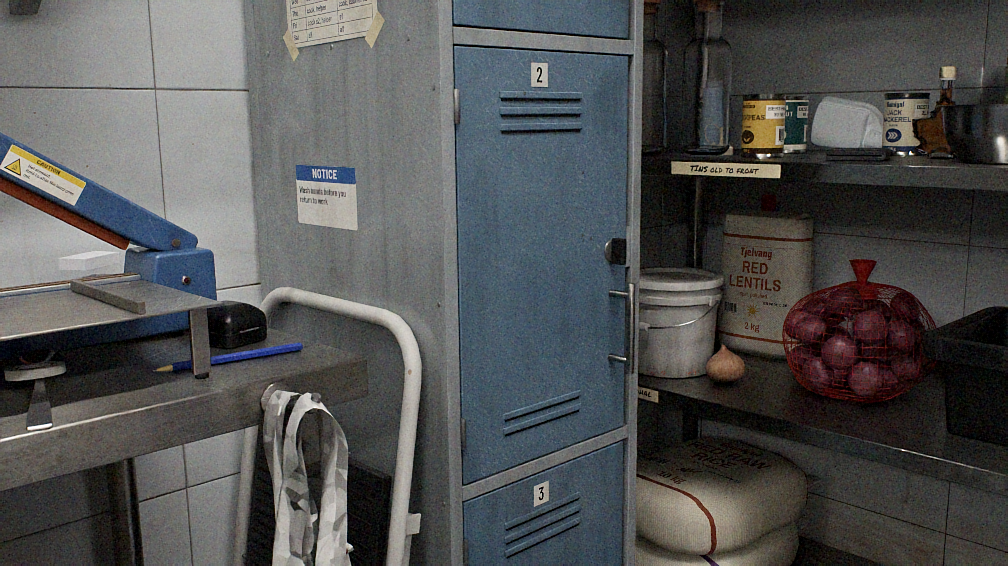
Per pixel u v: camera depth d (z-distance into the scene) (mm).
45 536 1270
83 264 1173
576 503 1336
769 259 1889
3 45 1158
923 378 1622
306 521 773
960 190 1779
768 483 1866
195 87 1339
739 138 2113
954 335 1475
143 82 1285
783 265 1872
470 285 1137
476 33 1094
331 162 1252
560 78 1203
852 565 1969
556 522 1308
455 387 1141
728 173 1552
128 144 1282
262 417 806
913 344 1569
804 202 2018
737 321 1955
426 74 1081
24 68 1178
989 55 1710
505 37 1128
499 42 1122
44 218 1218
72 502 1289
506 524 1234
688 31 2146
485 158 1129
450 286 1115
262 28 1335
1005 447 1400
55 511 1274
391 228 1174
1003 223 1731
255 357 875
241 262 1425
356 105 1193
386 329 1211
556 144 1213
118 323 919
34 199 881
